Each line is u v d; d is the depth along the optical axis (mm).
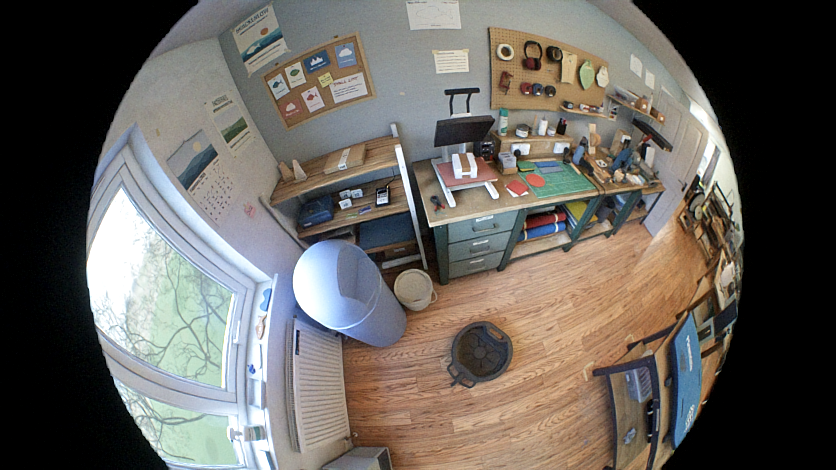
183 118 331
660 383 318
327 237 1573
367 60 801
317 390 961
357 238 1672
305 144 1155
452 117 864
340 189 1534
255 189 951
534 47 702
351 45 695
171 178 352
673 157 796
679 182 820
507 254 1547
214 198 622
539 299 1567
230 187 733
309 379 937
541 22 531
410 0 501
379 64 835
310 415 790
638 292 1282
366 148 1149
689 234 1252
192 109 368
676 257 1232
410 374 1413
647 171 1081
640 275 1367
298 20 460
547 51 692
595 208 1219
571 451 706
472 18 604
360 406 1292
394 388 1361
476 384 1288
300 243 1341
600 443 618
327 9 460
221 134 622
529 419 1023
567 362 1200
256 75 647
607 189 1016
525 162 1204
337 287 812
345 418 1092
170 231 431
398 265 1886
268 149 1082
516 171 1189
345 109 1032
